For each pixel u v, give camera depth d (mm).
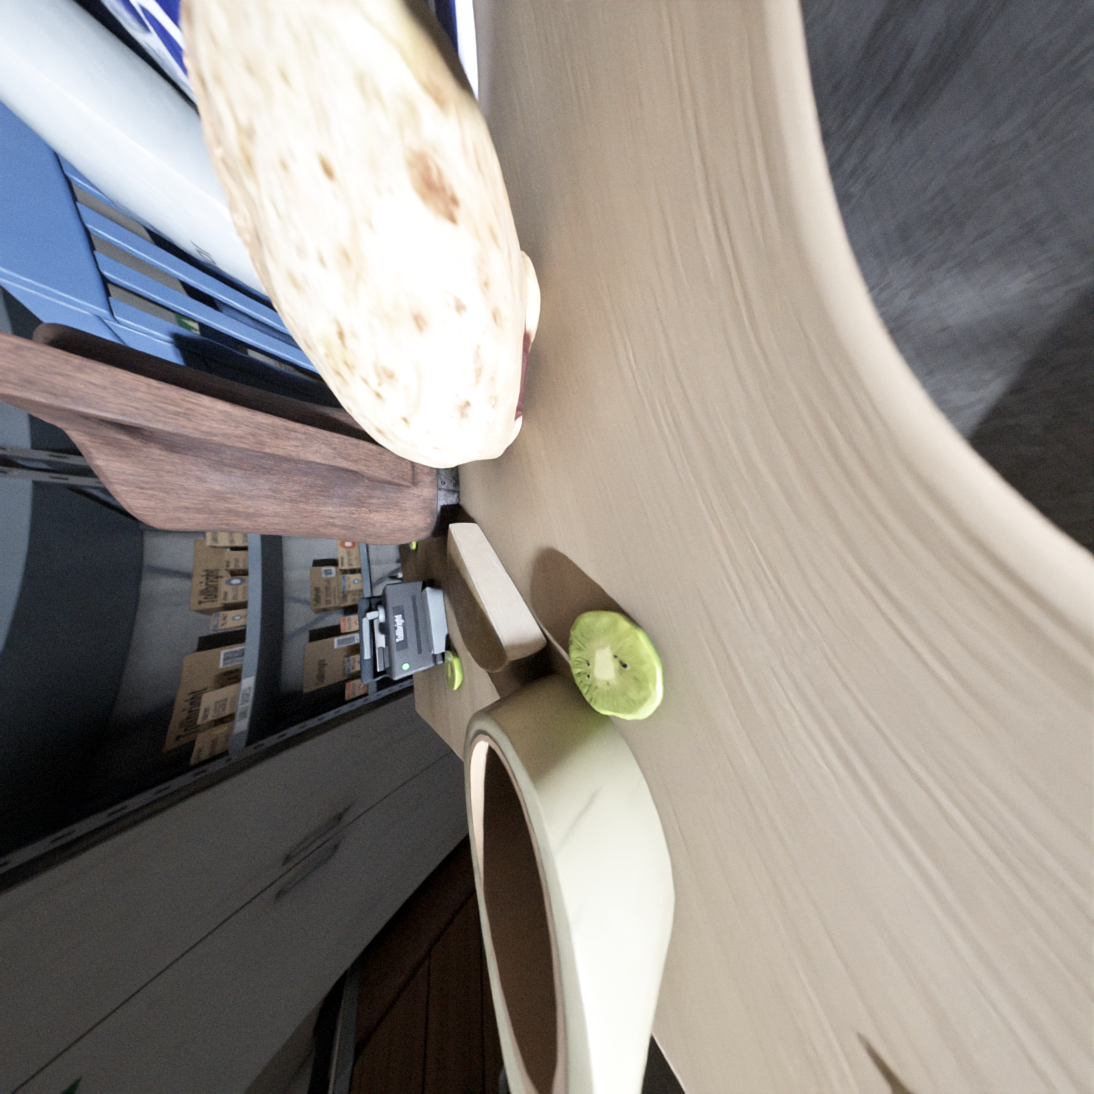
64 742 1131
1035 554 50
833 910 72
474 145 87
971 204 557
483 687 237
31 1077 928
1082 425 494
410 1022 1107
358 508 202
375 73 78
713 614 79
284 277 88
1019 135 546
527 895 122
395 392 97
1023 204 534
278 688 1440
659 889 93
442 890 1303
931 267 569
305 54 75
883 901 66
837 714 64
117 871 981
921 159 593
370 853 1220
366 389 99
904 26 631
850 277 62
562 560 135
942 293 560
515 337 106
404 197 78
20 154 265
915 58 617
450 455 123
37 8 160
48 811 1130
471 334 91
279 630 1450
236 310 540
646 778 104
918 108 605
